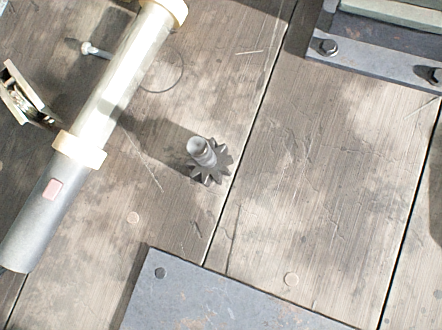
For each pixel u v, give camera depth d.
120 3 0.447
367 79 0.390
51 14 0.457
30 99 0.385
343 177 0.374
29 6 0.463
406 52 0.377
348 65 0.385
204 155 0.311
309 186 0.376
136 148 0.408
